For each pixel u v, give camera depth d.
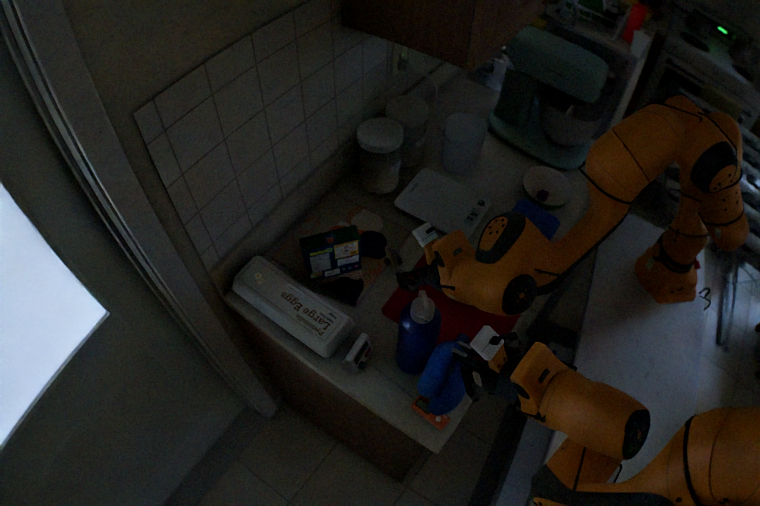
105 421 1.027
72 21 0.417
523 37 1.116
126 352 0.998
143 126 0.625
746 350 1.949
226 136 0.809
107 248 0.803
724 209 0.767
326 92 1.004
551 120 1.217
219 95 0.733
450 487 1.662
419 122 1.152
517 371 0.567
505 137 1.344
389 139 1.099
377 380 0.966
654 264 1.069
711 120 0.599
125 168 0.629
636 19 1.730
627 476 0.855
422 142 1.234
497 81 1.544
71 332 0.820
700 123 0.594
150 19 0.526
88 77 0.480
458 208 1.195
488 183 1.270
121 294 0.899
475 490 1.532
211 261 0.972
